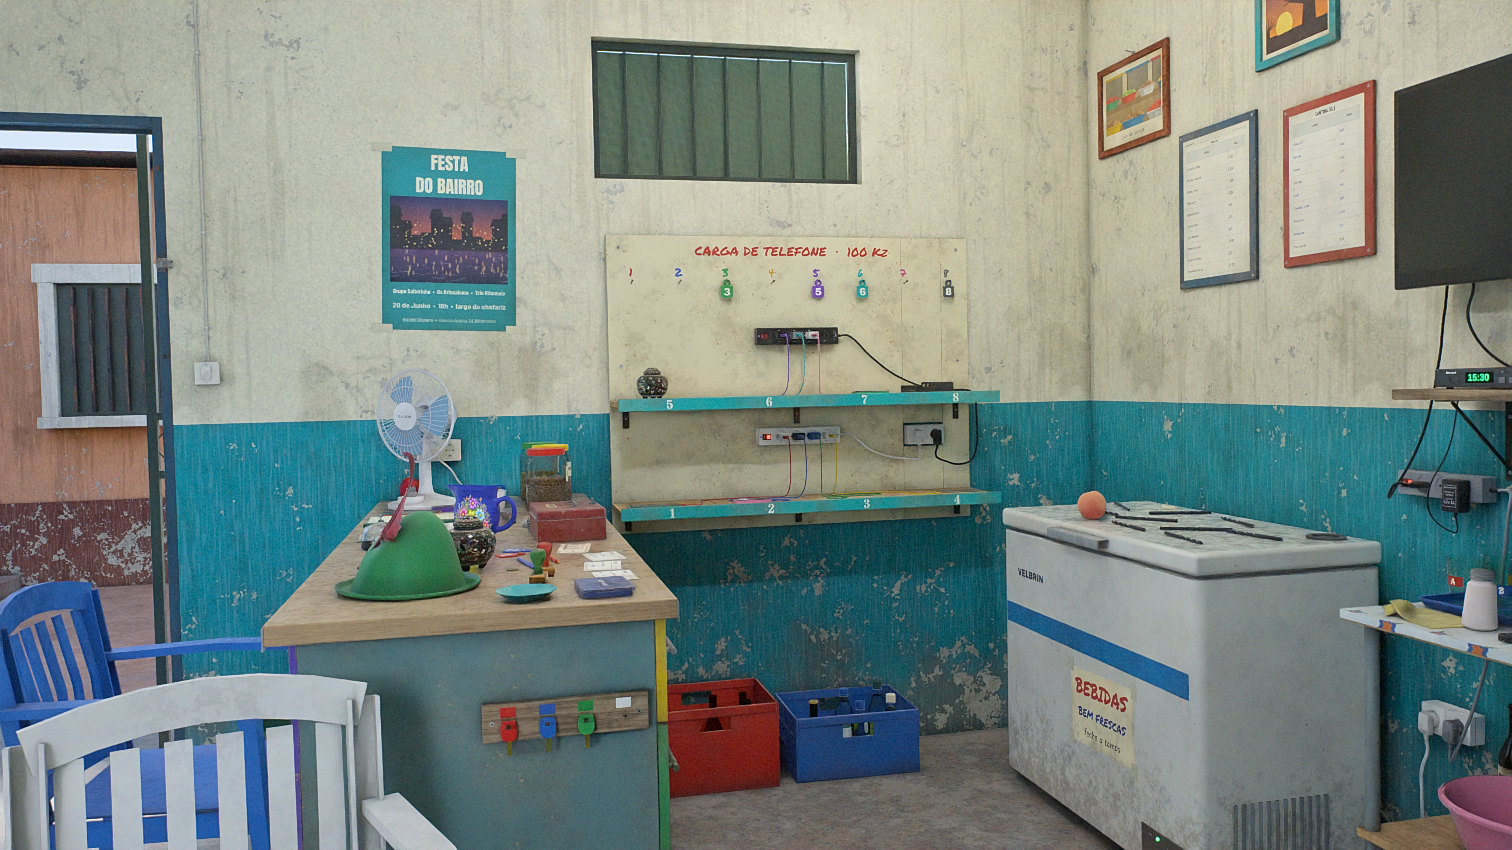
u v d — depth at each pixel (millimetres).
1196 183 3327
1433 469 2534
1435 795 2553
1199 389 3360
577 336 3530
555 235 3506
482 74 3440
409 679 1709
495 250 3462
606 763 1785
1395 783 2666
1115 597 2796
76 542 7191
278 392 3325
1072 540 2921
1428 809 2574
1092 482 3972
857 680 3784
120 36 3199
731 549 3668
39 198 7100
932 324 3800
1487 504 2399
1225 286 3229
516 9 3460
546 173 3494
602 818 1786
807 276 3691
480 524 2081
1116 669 2801
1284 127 2957
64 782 1434
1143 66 3586
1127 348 3732
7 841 1378
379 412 3394
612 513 3558
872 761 3463
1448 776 2517
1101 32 3835
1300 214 2907
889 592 3804
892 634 3810
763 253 3653
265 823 2136
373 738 1612
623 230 3556
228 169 3276
